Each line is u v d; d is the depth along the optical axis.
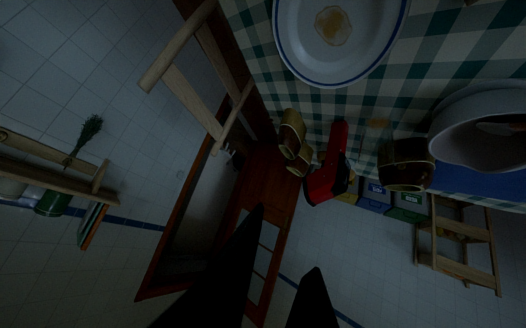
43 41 0.596
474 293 1.043
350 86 0.270
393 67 0.208
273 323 1.607
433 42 0.163
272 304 1.695
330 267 1.606
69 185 0.671
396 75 0.215
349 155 0.452
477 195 0.314
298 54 0.253
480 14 0.128
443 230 1.202
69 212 0.752
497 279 0.857
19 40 0.539
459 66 0.167
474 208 1.237
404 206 1.206
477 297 1.027
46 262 0.687
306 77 0.279
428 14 0.148
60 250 0.731
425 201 1.148
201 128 1.539
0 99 0.520
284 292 1.698
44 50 0.603
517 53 0.133
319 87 0.281
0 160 0.511
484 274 0.894
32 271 0.645
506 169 0.164
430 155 0.256
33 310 0.655
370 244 1.524
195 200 3.192
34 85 0.593
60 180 0.660
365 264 1.474
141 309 1.181
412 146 0.281
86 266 0.839
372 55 0.196
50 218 0.688
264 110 1.808
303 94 0.343
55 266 0.718
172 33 1.124
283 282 1.748
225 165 3.919
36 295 0.662
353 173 0.448
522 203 0.274
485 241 0.969
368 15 0.171
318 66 0.257
